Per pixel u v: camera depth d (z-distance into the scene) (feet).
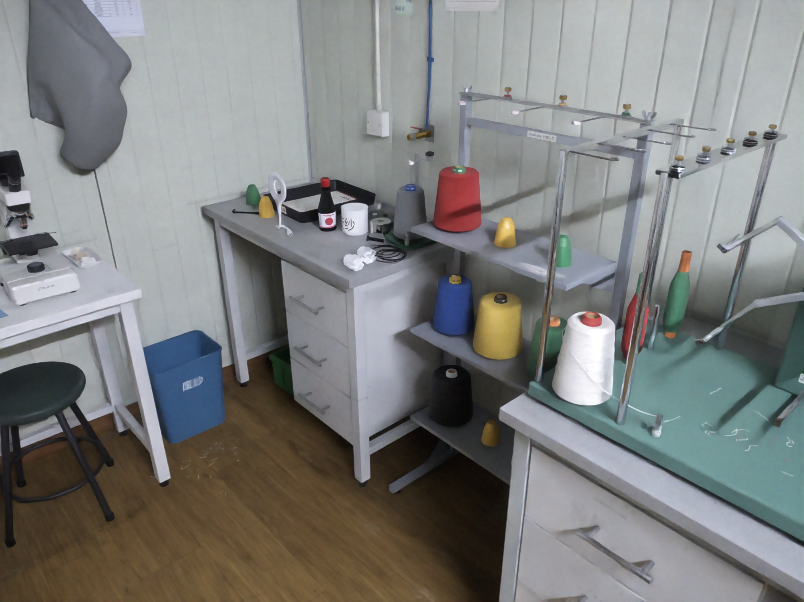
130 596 5.983
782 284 4.747
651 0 4.827
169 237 7.905
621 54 5.127
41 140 6.622
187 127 7.595
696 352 4.503
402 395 7.382
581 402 3.872
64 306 5.842
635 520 3.742
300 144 8.712
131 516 6.876
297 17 8.060
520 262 5.141
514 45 5.850
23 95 6.384
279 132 8.437
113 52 6.375
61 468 7.553
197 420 8.018
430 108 6.882
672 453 3.544
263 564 6.309
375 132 7.503
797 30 4.196
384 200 7.943
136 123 7.193
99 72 6.080
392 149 7.544
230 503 7.045
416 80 6.908
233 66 7.720
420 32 6.659
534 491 4.326
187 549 6.476
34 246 5.856
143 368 6.594
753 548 3.140
